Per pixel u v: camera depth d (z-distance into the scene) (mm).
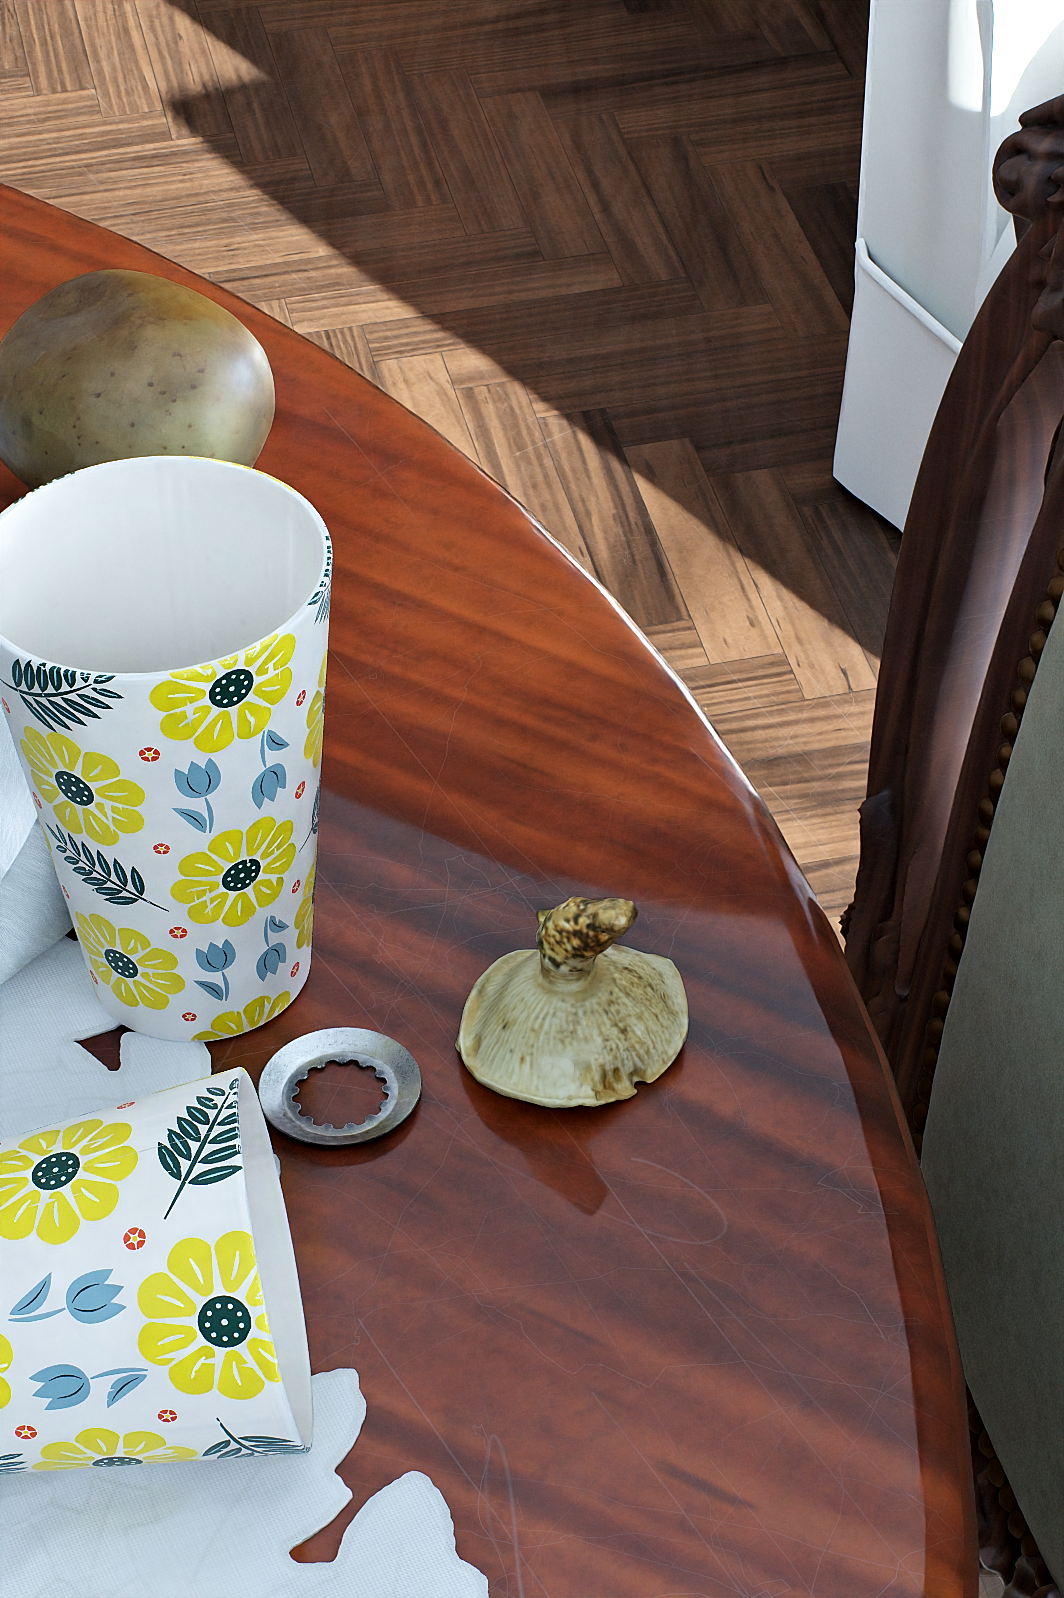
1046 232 976
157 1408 768
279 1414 769
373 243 2657
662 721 1013
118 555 895
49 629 892
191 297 1065
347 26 2911
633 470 2427
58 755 845
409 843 976
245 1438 777
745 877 962
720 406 2482
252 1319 758
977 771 1044
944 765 1080
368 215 2687
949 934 1067
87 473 879
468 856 971
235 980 903
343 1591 786
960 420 1031
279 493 873
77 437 1040
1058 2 2065
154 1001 907
